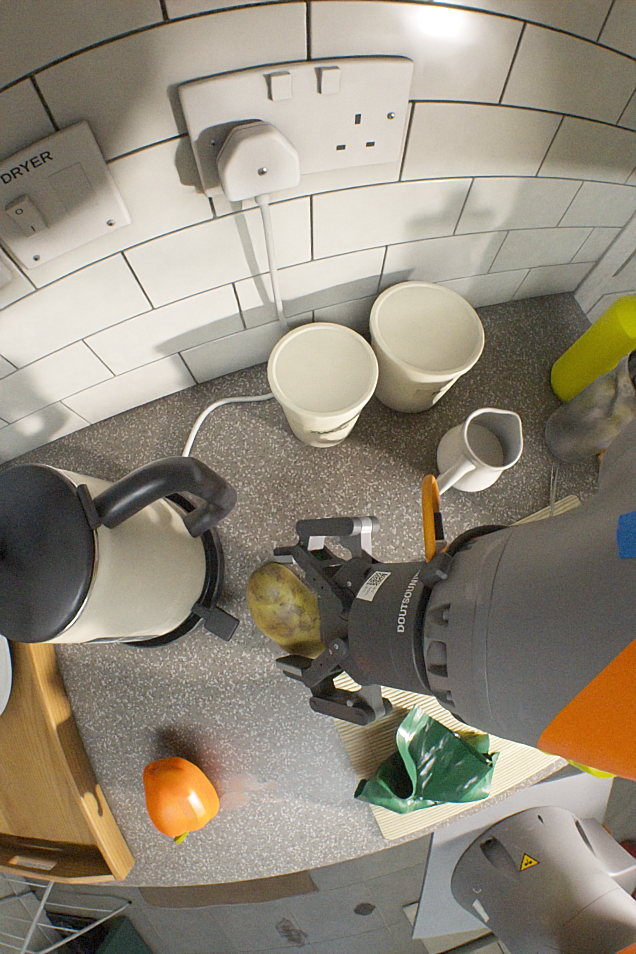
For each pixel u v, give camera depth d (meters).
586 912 0.202
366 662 0.191
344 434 0.422
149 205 0.219
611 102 0.185
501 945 0.735
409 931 0.880
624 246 0.404
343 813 0.340
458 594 0.148
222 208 0.246
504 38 0.140
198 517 0.359
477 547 0.163
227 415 0.459
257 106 0.169
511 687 0.116
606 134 0.222
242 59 0.141
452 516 0.429
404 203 0.290
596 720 0.087
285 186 0.212
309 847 0.327
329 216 0.286
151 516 0.301
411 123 0.211
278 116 0.179
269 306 0.376
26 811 0.309
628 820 0.970
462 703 0.136
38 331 0.278
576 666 0.097
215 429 0.454
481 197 0.298
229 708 0.374
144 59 0.121
